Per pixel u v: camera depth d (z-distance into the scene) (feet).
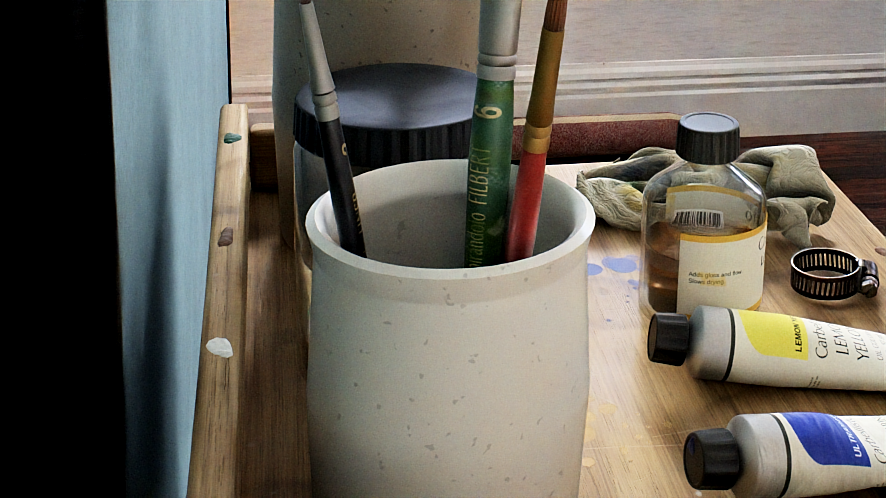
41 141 1.297
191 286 2.730
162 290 2.034
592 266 2.011
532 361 1.295
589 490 1.521
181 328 2.432
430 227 1.479
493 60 1.408
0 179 1.442
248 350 1.766
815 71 9.961
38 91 1.285
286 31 1.924
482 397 1.277
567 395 1.341
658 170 2.196
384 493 1.299
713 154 1.811
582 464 1.562
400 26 1.878
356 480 1.308
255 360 1.744
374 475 1.297
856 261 1.983
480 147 1.420
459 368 1.265
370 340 1.271
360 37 1.874
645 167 2.196
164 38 2.148
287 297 1.896
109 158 1.331
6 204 1.472
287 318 1.843
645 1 9.584
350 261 1.260
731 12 9.752
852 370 1.702
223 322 1.559
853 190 9.132
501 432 1.292
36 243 1.324
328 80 1.293
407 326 1.257
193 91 2.901
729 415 1.668
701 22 9.720
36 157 1.301
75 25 1.276
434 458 1.281
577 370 1.355
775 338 1.698
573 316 1.334
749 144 9.814
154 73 1.953
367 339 1.272
